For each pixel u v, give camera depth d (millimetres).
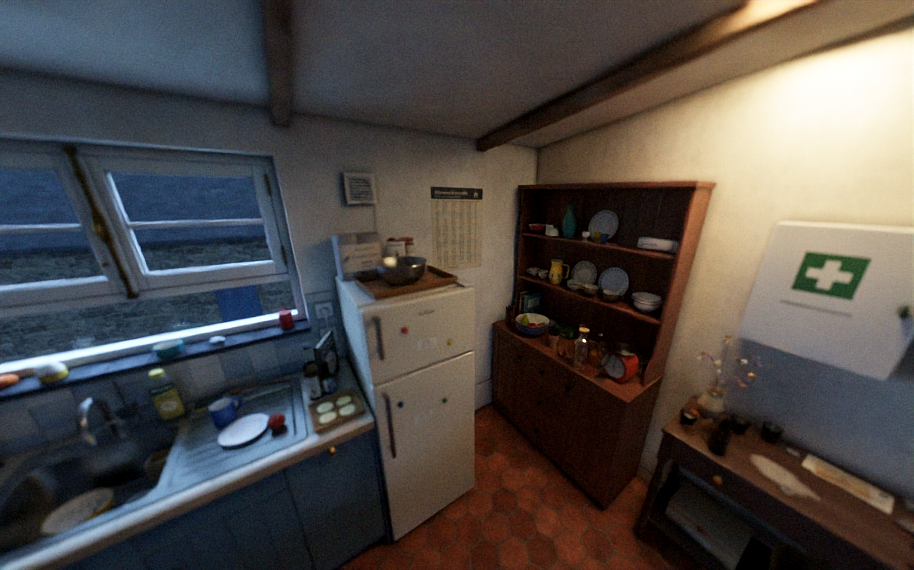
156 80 951
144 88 993
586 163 1845
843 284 980
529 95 1245
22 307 1040
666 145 1464
